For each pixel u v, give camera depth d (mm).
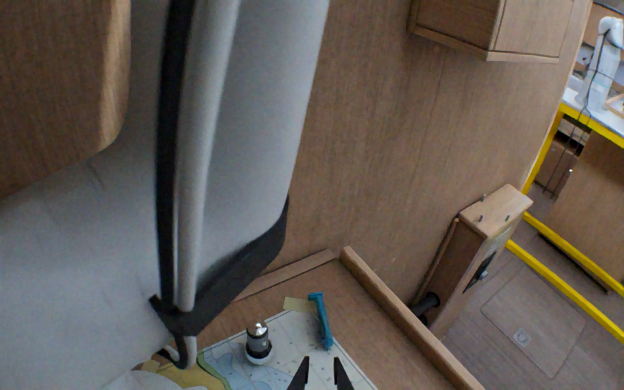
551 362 1104
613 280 1305
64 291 73
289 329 358
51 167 201
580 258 1457
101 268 81
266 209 106
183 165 54
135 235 89
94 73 187
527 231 1801
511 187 786
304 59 77
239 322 359
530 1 243
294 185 360
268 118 84
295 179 355
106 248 83
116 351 84
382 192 466
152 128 93
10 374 58
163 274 73
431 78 385
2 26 129
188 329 96
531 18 260
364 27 289
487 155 619
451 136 491
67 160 206
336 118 337
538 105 659
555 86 672
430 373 321
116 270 84
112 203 89
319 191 388
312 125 325
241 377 306
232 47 70
